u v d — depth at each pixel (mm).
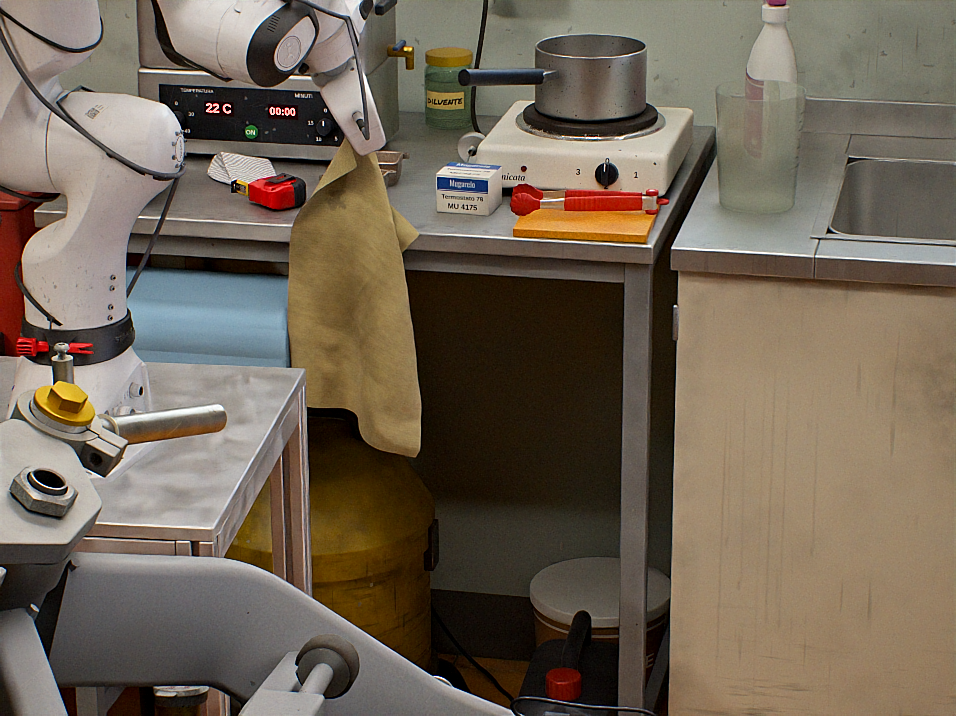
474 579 3893
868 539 3105
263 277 3219
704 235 3058
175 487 2617
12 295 3266
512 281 3714
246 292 3195
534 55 3592
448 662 3845
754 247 3010
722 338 3059
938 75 3476
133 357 2725
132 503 2577
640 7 3535
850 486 3087
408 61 3409
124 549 2539
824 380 3049
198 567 1636
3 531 1463
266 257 3159
